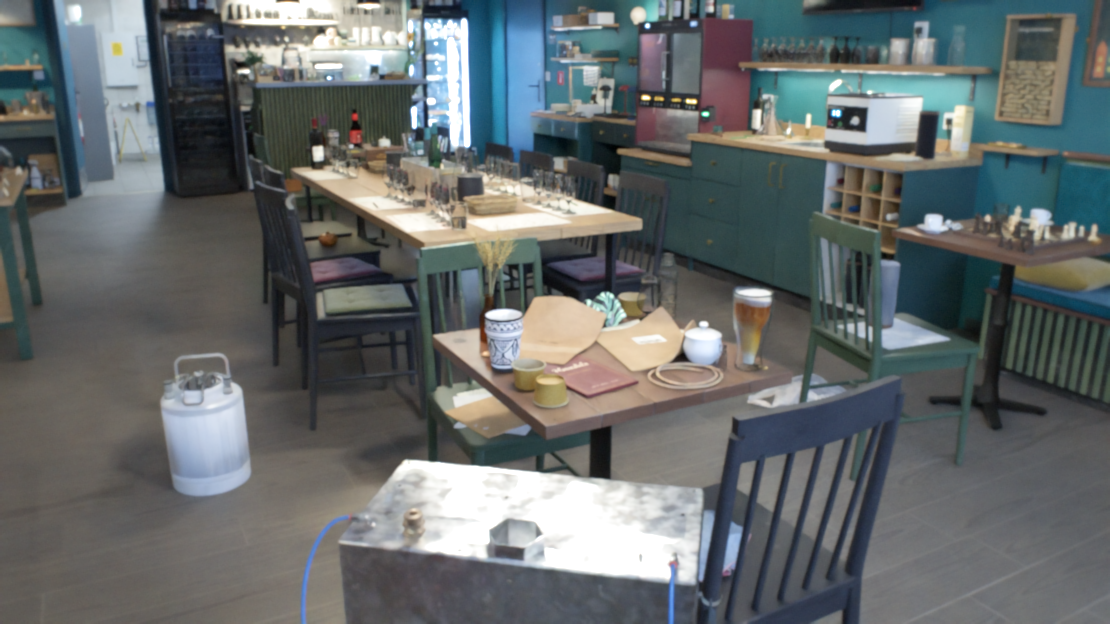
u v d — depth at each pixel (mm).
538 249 2650
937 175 4233
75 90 9786
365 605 1102
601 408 1705
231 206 8355
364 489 2914
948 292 4505
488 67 9522
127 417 3485
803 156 4716
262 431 3361
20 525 2669
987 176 4343
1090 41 3763
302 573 2437
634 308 2294
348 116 8319
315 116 8163
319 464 3091
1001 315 3417
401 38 9958
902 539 2602
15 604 2278
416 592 1079
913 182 4162
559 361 1933
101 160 10100
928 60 4377
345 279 3827
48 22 8406
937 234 3346
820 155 4562
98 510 2766
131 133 12999
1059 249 3093
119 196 9000
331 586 2378
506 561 1040
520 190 4308
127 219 7723
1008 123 4198
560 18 7662
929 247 4340
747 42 5634
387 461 3116
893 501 2825
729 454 1338
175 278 5665
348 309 3313
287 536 2626
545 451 2325
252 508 2788
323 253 4327
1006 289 3384
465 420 2343
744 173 5169
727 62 5599
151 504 2807
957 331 4562
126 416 3494
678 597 1004
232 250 6472
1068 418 3459
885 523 2692
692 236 5718
